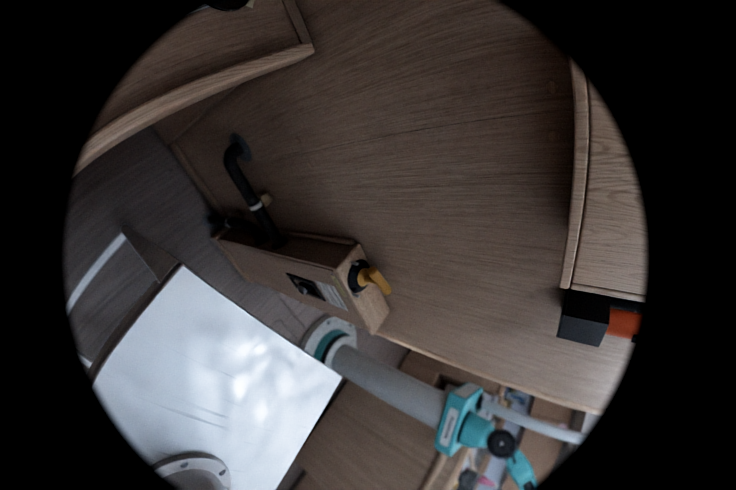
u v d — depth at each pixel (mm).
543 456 1711
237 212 888
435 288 530
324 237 639
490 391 1927
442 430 1001
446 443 975
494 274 411
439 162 339
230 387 274
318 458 1454
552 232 306
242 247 858
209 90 223
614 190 157
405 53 268
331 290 639
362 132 378
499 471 1894
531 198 295
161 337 216
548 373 491
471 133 288
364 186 452
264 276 943
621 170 145
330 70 335
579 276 218
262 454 316
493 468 1933
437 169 348
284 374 329
